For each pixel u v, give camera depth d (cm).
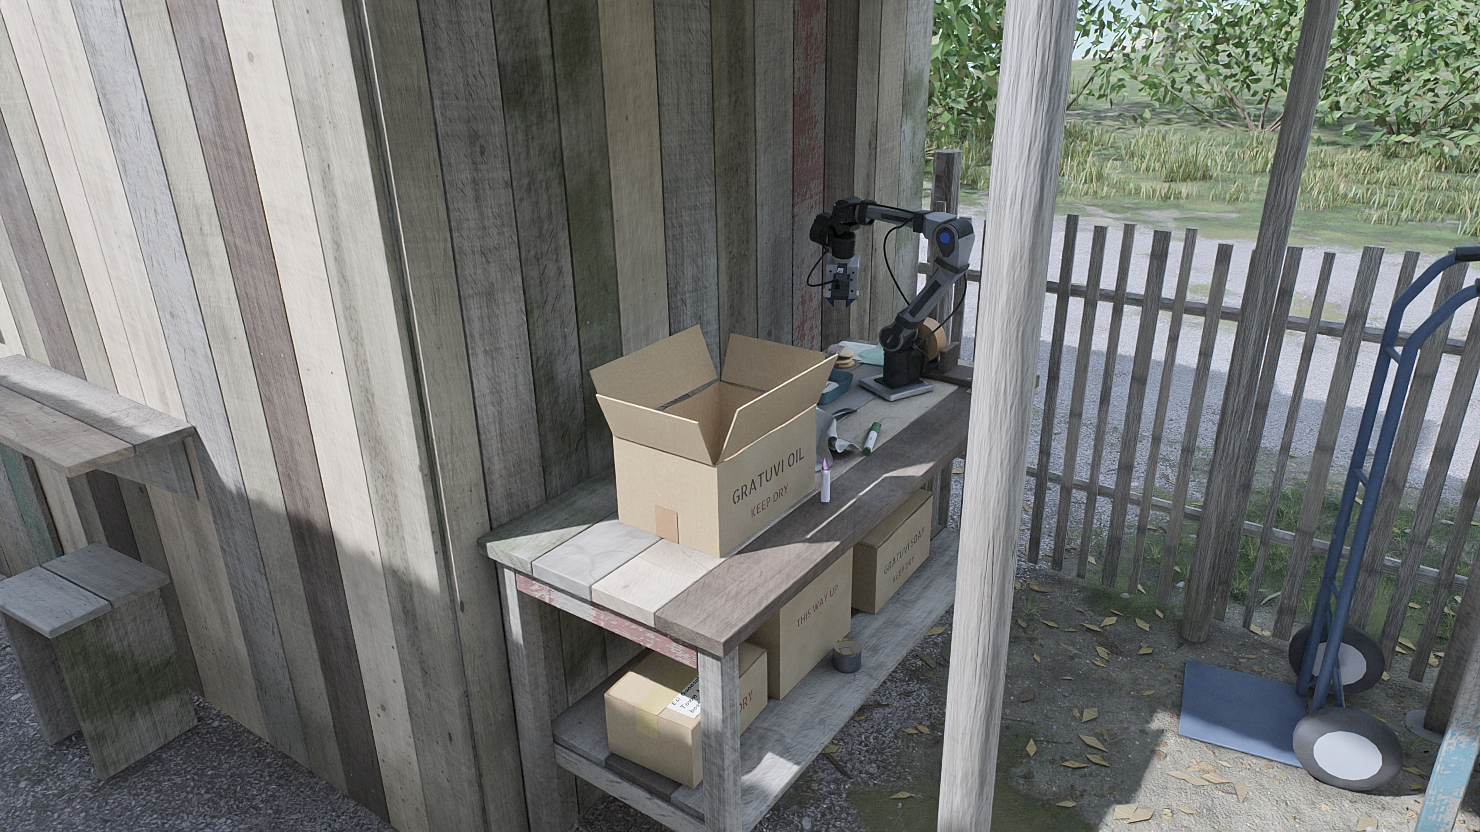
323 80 148.1
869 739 251.0
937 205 299.3
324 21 143.3
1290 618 280.2
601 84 180.9
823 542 175.9
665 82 195.0
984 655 117.4
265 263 175.1
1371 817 227.3
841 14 241.2
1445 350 239.8
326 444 184.3
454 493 173.5
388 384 165.6
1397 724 255.0
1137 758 244.1
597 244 189.0
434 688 191.5
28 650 246.4
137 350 216.9
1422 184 863.6
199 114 170.9
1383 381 228.4
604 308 194.5
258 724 249.6
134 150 187.7
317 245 163.9
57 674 253.3
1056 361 294.0
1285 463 267.0
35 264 232.1
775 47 222.1
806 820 227.2
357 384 171.1
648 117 193.1
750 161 223.8
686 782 185.5
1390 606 264.4
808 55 233.5
